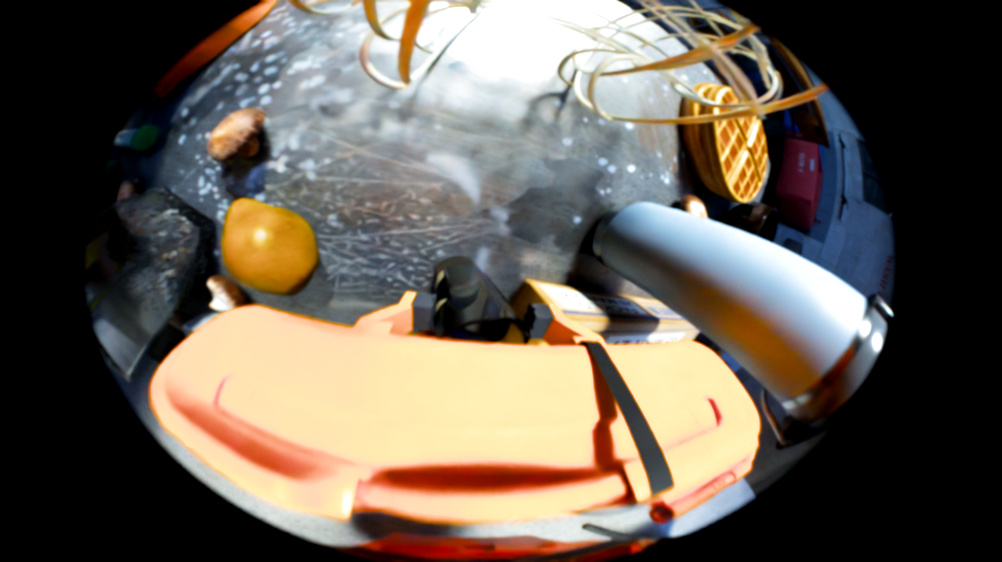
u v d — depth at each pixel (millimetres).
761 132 127
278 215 96
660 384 55
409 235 161
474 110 123
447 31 79
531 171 154
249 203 93
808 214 581
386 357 59
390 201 145
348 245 153
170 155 54
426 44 84
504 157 145
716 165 144
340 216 141
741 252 78
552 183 163
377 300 183
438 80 105
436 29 76
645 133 151
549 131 140
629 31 52
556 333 107
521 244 185
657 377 59
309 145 109
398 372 54
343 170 125
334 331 65
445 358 63
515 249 186
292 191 122
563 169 158
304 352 52
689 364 64
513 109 127
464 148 137
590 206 180
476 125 129
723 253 86
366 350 60
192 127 54
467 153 139
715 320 84
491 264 188
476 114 125
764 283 62
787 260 57
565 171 159
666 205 197
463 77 107
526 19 76
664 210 138
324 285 164
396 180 138
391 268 171
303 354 51
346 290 171
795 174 561
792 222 824
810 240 720
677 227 118
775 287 56
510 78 112
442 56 93
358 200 139
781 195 709
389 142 123
